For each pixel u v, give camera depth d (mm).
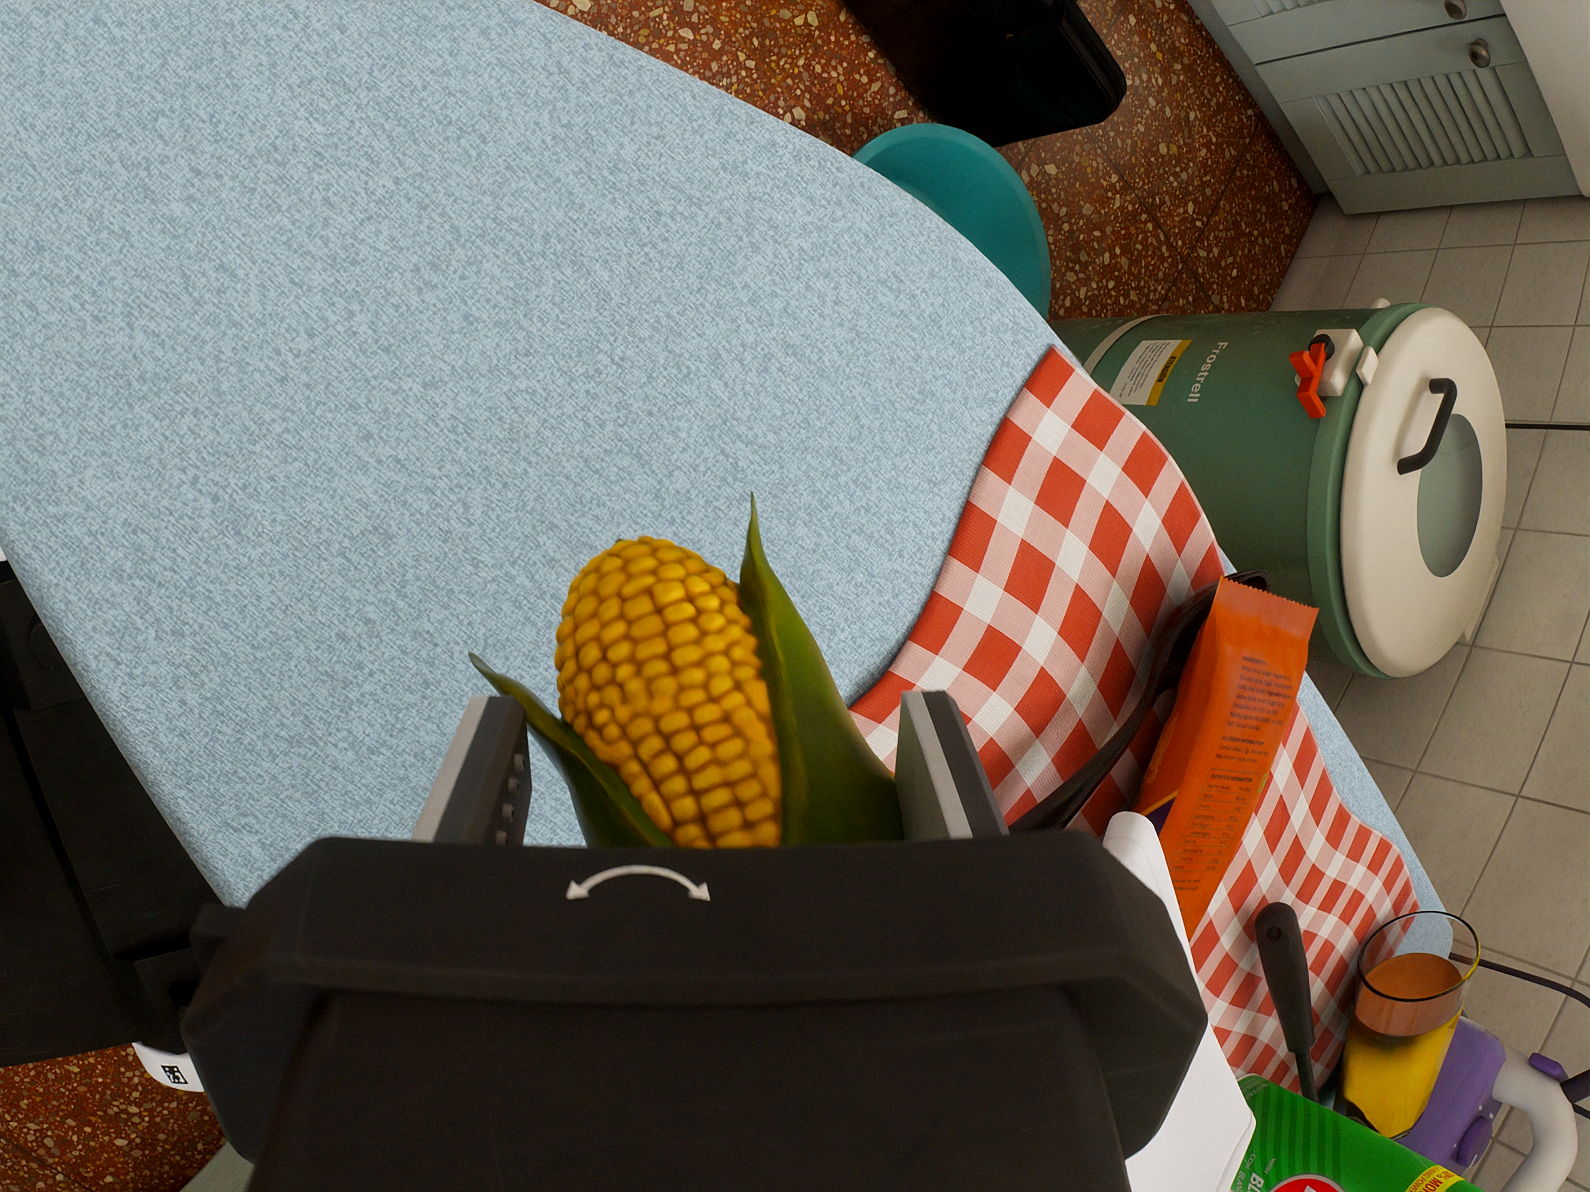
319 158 353
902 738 193
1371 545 873
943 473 431
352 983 115
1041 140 1504
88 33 327
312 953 117
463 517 370
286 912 124
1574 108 1050
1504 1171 601
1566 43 995
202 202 341
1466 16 1147
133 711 335
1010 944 113
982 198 1387
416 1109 99
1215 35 1621
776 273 406
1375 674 932
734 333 401
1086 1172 84
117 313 333
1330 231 1655
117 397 333
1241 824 451
